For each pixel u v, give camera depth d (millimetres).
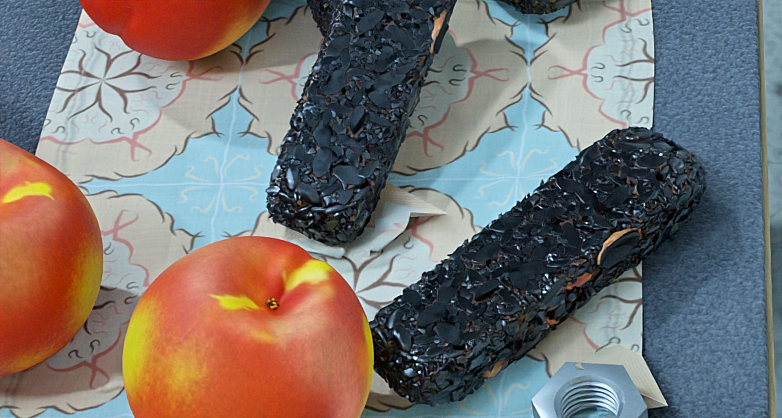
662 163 712
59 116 796
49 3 839
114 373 712
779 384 1615
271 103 786
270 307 645
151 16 763
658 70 774
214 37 774
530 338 689
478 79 781
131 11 767
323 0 783
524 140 759
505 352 682
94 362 717
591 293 700
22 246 670
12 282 670
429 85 783
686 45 781
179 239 747
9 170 692
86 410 705
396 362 674
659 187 705
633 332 698
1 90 811
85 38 822
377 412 690
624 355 683
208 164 770
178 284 638
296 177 727
